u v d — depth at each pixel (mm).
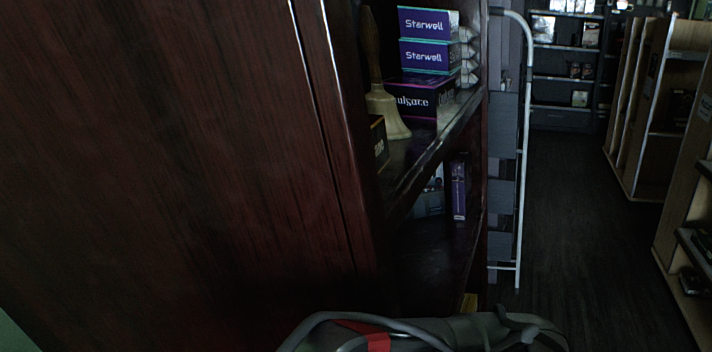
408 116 755
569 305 2328
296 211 325
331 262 354
